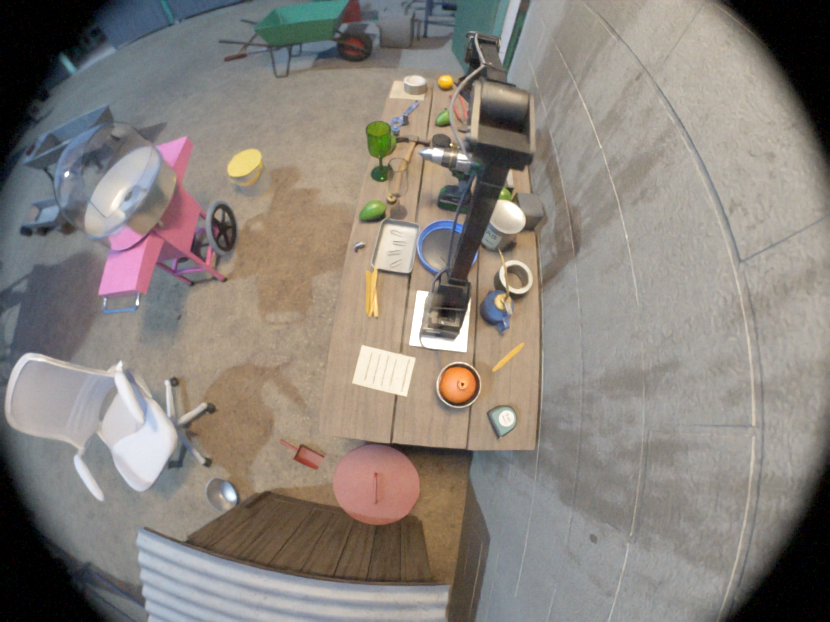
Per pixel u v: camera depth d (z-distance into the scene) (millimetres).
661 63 299
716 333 259
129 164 946
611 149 500
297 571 695
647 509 307
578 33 548
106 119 1589
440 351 768
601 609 297
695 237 300
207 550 597
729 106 198
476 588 889
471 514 1207
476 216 411
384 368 747
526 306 816
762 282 192
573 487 522
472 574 979
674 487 272
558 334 725
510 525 776
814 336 123
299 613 567
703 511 211
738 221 222
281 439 1369
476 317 804
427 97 1062
